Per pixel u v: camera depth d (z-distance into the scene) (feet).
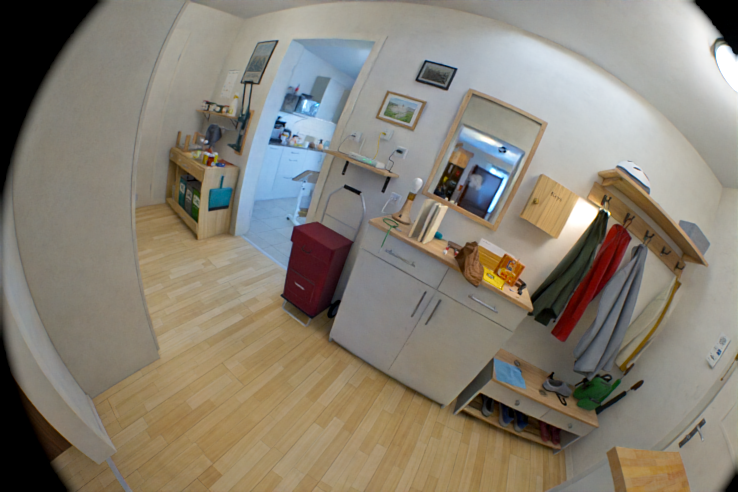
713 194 2.039
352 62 9.498
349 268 5.991
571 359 4.569
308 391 4.065
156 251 4.876
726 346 1.179
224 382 3.358
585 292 3.846
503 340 3.866
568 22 2.020
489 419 4.563
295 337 5.084
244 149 6.295
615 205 3.423
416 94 4.285
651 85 1.893
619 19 1.113
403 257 4.112
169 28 0.848
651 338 3.262
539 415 3.978
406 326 4.465
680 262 2.923
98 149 0.971
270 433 3.013
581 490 1.230
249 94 5.707
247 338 4.433
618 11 0.967
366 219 5.469
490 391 4.229
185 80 4.886
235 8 3.841
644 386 3.140
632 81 2.266
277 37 4.812
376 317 4.648
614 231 3.507
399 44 3.997
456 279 3.888
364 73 4.432
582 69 2.851
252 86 5.154
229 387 3.333
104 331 1.668
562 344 4.582
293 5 4.129
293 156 11.103
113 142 1.129
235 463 2.275
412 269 4.113
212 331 4.096
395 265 4.204
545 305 3.950
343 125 4.973
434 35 3.688
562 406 3.847
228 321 4.530
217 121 6.510
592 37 1.991
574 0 1.390
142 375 2.403
